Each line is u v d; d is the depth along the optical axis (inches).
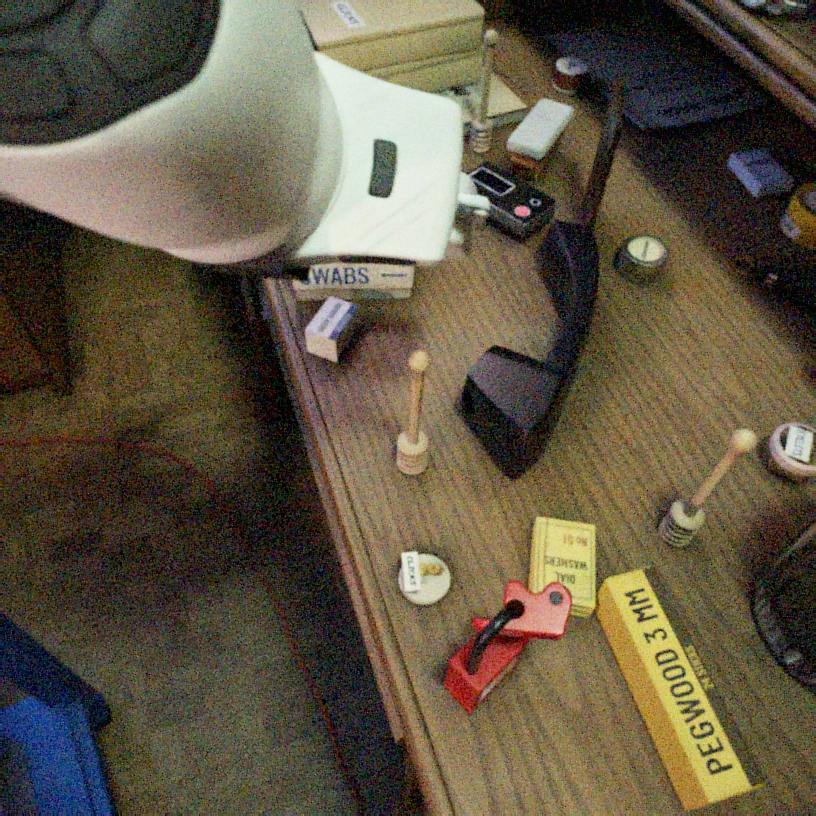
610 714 14.93
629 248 22.54
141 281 59.73
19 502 47.03
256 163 6.85
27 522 46.19
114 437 50.33
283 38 6.39
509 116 27.93
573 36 32.17
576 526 16.88
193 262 10.03
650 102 29.01
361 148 10.44
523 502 17.90
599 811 13.85
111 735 38.77
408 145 10.62
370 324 21.37
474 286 22.50
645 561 17.04
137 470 48.78
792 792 14.16
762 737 14.76
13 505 46.88
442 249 11.07
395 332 21.21
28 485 47.81
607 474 18.47
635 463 18.71
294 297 21.95
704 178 26.32
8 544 45.23
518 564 16.89
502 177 24.35
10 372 48.10
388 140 10.54
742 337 21.55
